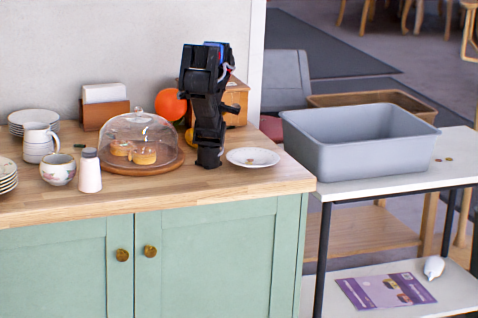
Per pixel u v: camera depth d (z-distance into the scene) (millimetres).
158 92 2762
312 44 7411
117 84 2608
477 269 3233
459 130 3091
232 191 2261
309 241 3612
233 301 2451
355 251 3553
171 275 2344
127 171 2289
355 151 2574
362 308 2897
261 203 2356
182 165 2380
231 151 2431
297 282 2500
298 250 2460
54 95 2641
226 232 2358
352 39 7663
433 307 2931
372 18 8350
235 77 2744
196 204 2236
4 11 2496
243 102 2663
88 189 2171
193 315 2419
